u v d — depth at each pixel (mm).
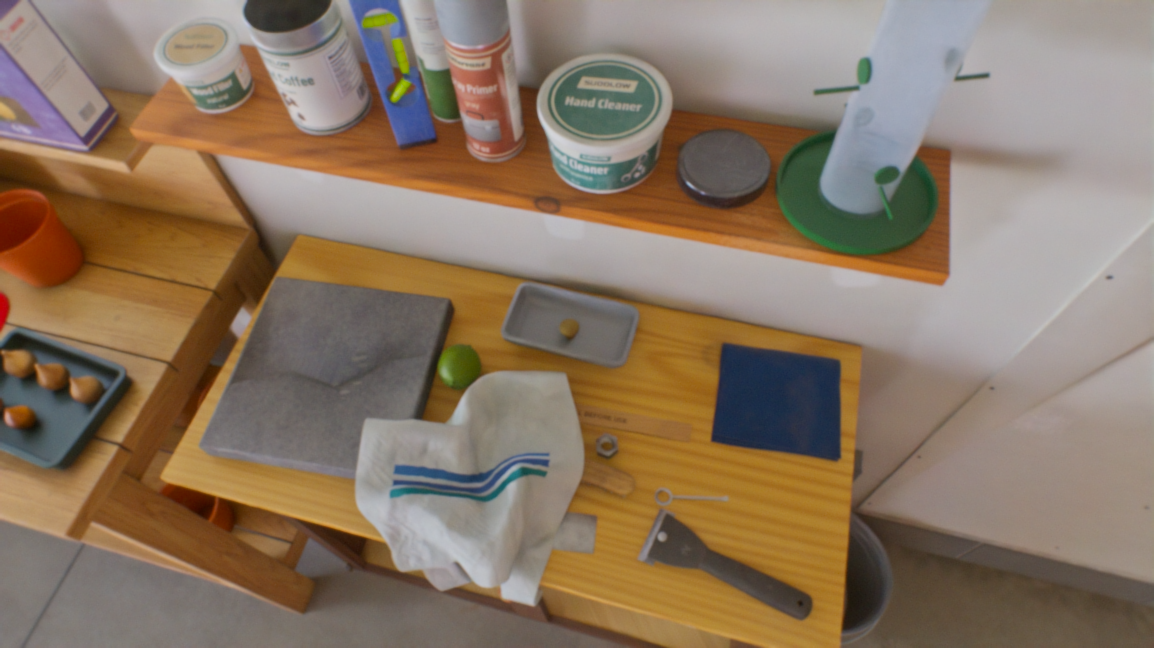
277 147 804
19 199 1188
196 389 1793
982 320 977
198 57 787
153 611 1810
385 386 1062
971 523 1555
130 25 928
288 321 1129
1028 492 1359
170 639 1774
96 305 1196
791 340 1111
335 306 1139
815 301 1041
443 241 1169
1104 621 1692
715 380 1083
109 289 1212
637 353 1113
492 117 724
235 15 864
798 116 770
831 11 660
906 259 687
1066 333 944
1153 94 646
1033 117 697
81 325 1177
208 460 1057
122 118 1016
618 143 679
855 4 649
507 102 718
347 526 997
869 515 1691
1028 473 1296
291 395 1062
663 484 1005
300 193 1161
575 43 766
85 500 1025
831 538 957
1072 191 758
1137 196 742
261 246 1353
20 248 1116
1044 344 975
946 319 995
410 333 1107
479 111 717
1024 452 1236
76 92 942
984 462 1305
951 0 569
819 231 703
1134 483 1226
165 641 1772
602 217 738
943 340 1038
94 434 1072
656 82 721
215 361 2004
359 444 1017
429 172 774
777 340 1112
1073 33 619
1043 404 1097
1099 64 636
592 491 1005
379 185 1084
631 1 706
